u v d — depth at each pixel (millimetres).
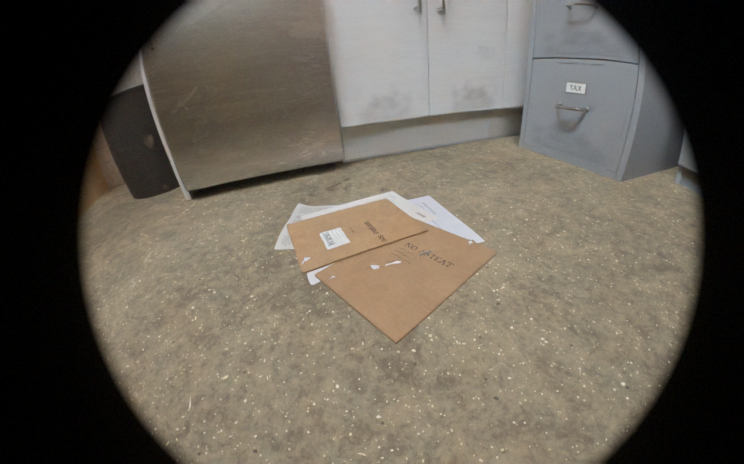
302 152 930
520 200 706
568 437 242
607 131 770
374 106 976
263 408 296
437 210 689
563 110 897
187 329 403
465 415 278
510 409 277
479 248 532
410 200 752
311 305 437
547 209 654
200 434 265
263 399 305
